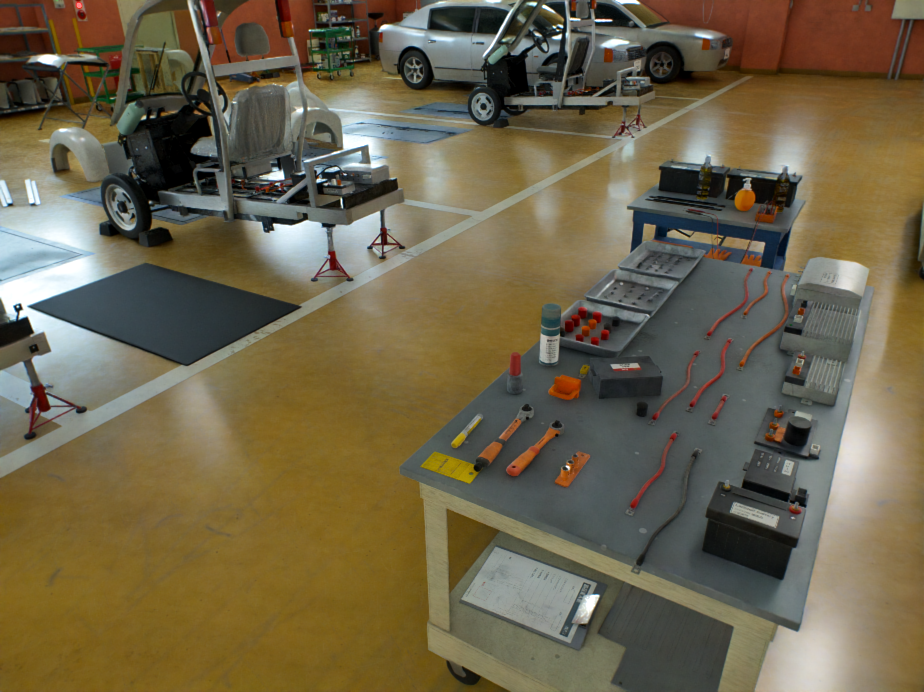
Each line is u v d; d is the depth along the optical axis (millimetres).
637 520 1320
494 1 10850
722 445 1529
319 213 4173
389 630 1982
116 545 2293
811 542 1264
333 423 2915
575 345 1915
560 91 8259
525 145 7779
